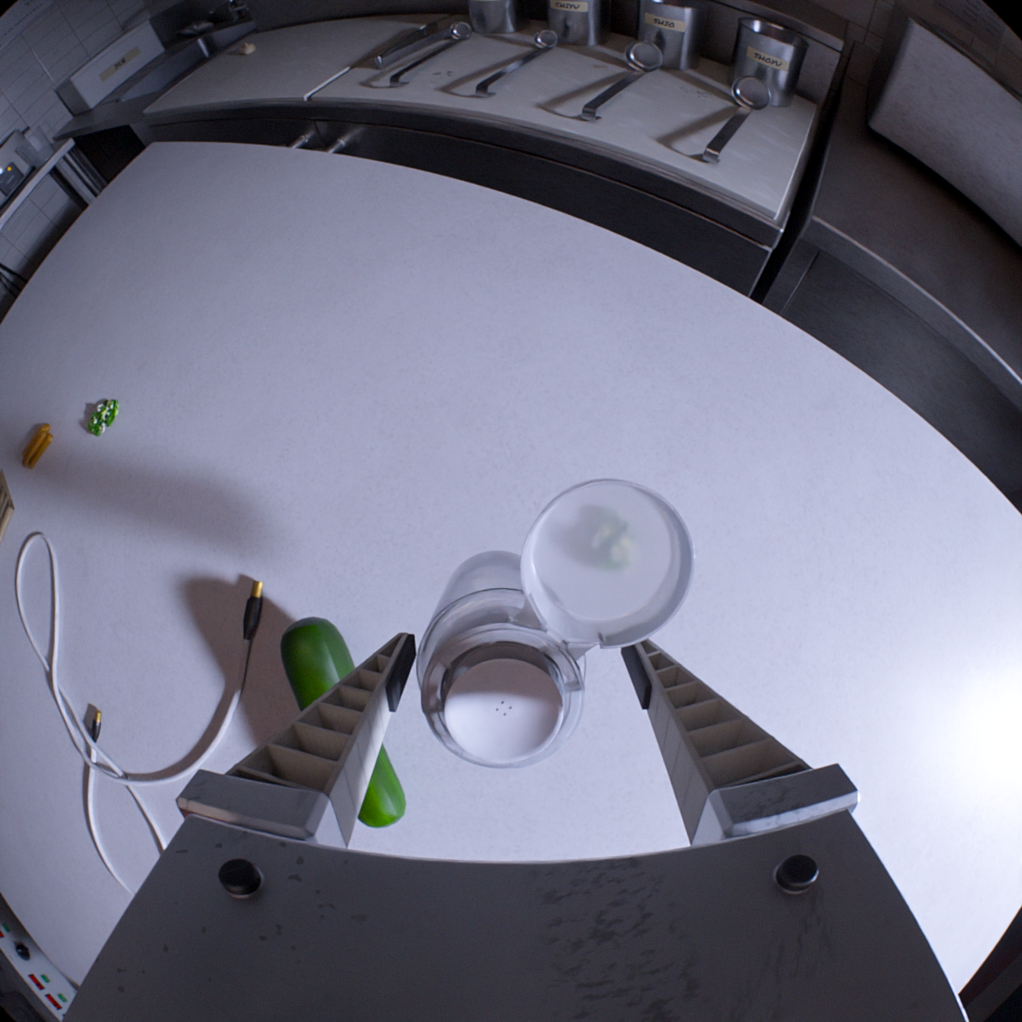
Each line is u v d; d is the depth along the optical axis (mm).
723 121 432
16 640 365
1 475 430
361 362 396
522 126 460
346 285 422
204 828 55
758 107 430
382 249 430
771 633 310
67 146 829
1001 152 245
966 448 490
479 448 365
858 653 297
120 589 365
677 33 410
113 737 329
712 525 334
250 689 333
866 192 391
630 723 305
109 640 354
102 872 289
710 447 349
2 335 530
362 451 374
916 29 188
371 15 656
